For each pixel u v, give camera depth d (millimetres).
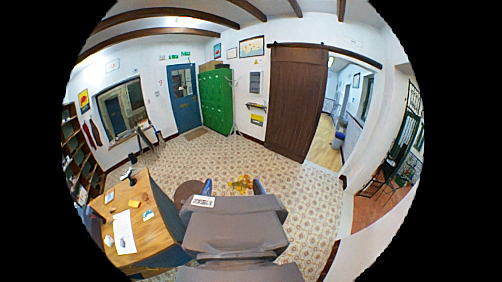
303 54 1089
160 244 186
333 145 2221
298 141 1771
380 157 535
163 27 849
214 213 74
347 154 1560
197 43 2174
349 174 1171
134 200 332
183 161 1980
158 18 534
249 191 1456
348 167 1208
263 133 2364
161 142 2256
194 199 85
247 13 1014
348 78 2060
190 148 2393
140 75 1416
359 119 1335
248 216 73
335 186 1270
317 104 1300
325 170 1656
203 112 3157
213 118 2873
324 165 1780
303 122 1579
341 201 974
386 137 428
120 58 726
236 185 1485
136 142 1840
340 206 907
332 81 4288
